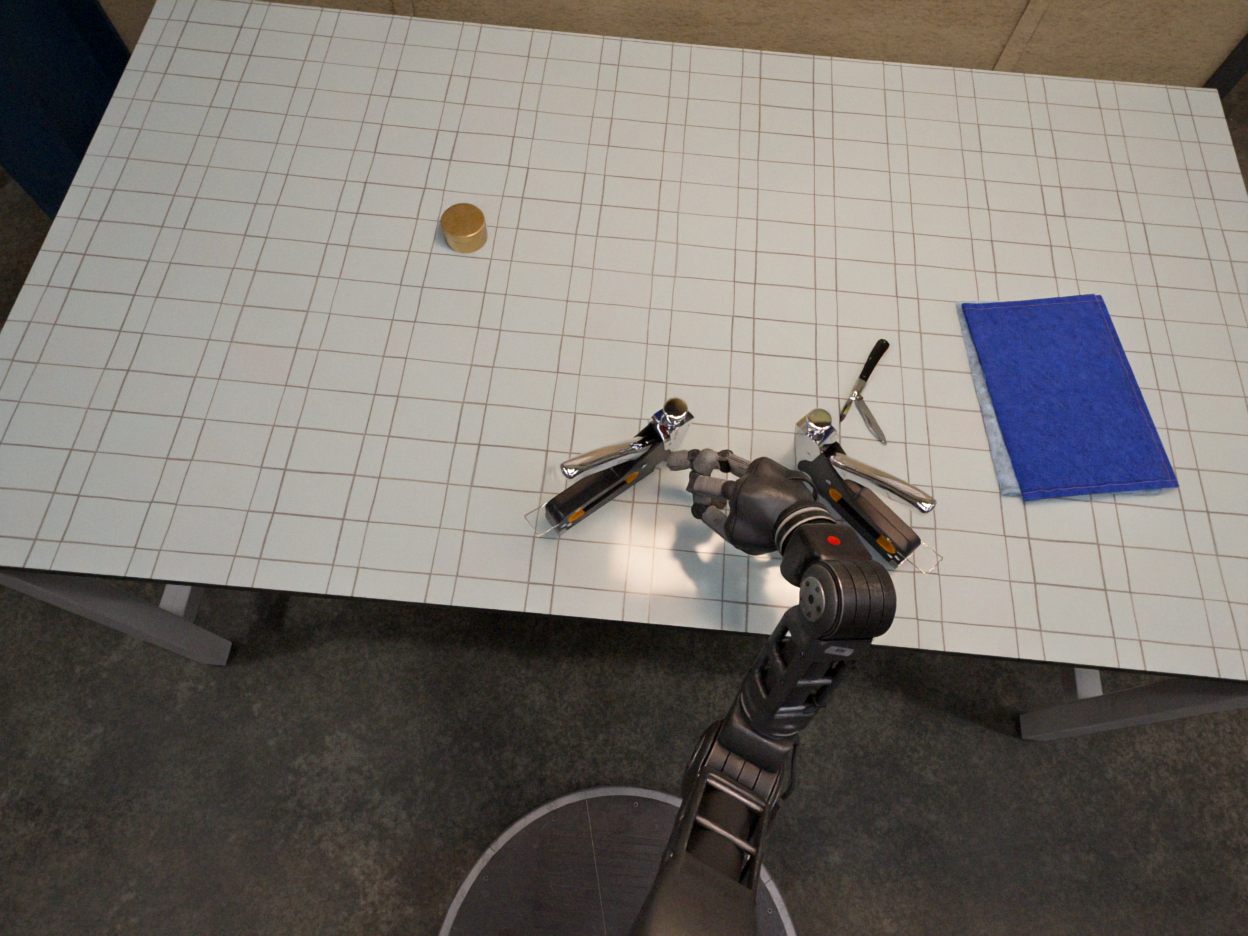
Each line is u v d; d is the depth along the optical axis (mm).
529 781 1454
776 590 879
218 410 941
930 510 785
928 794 1472
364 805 1427
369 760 1458
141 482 901
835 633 655
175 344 974
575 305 1020
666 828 1204
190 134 1108
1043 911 1404
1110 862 1440
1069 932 1393
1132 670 867
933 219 1100
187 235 1040
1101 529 924
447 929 1141
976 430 970
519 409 957
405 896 1373
